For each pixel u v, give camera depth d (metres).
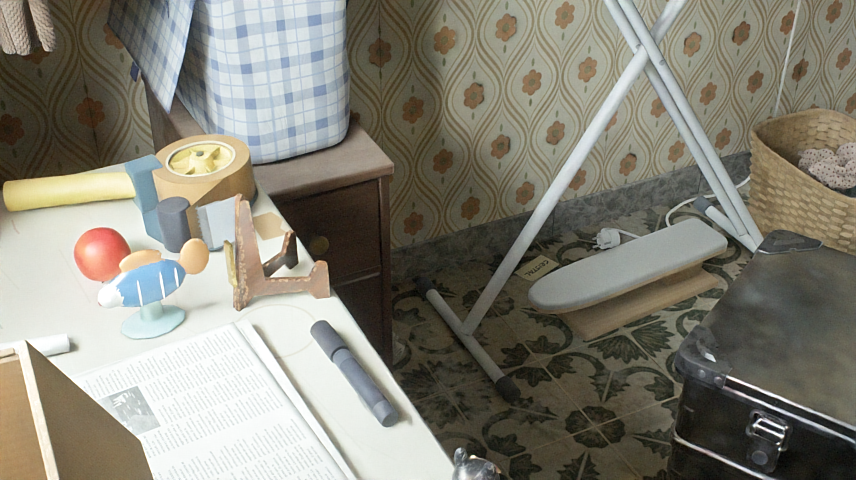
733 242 2.502
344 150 1.646
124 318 1.107
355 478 0.937
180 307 1.122
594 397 2.094
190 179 1.213
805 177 2.317
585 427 2.030
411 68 2.127
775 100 2.630
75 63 1.829
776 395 1.591
